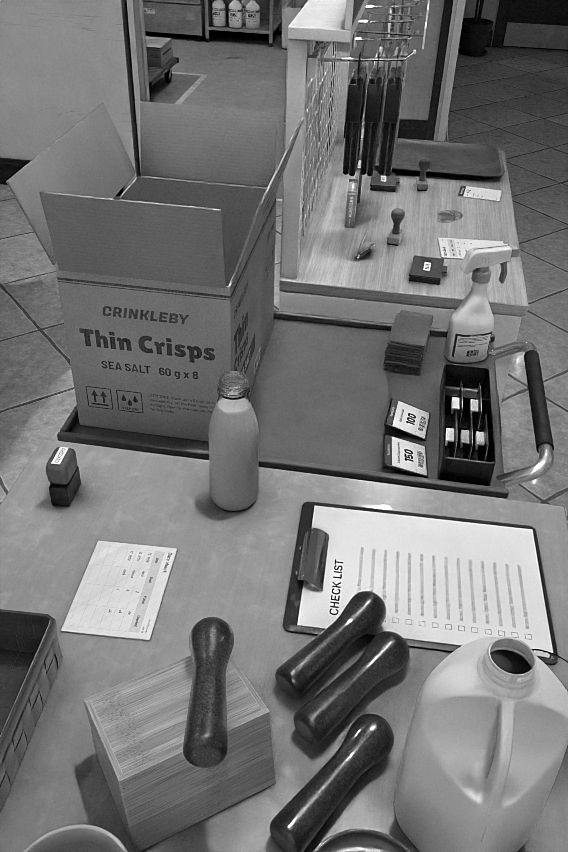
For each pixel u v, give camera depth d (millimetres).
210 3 7336
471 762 652
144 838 744
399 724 862
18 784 797
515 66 6890
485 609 985
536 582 1023
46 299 3418
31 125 4215
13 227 3980
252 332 1374
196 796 756
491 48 7397
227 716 756
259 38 7427
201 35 7188
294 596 993
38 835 759
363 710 874
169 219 1070
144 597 986
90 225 1098
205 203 1479
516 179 4743
